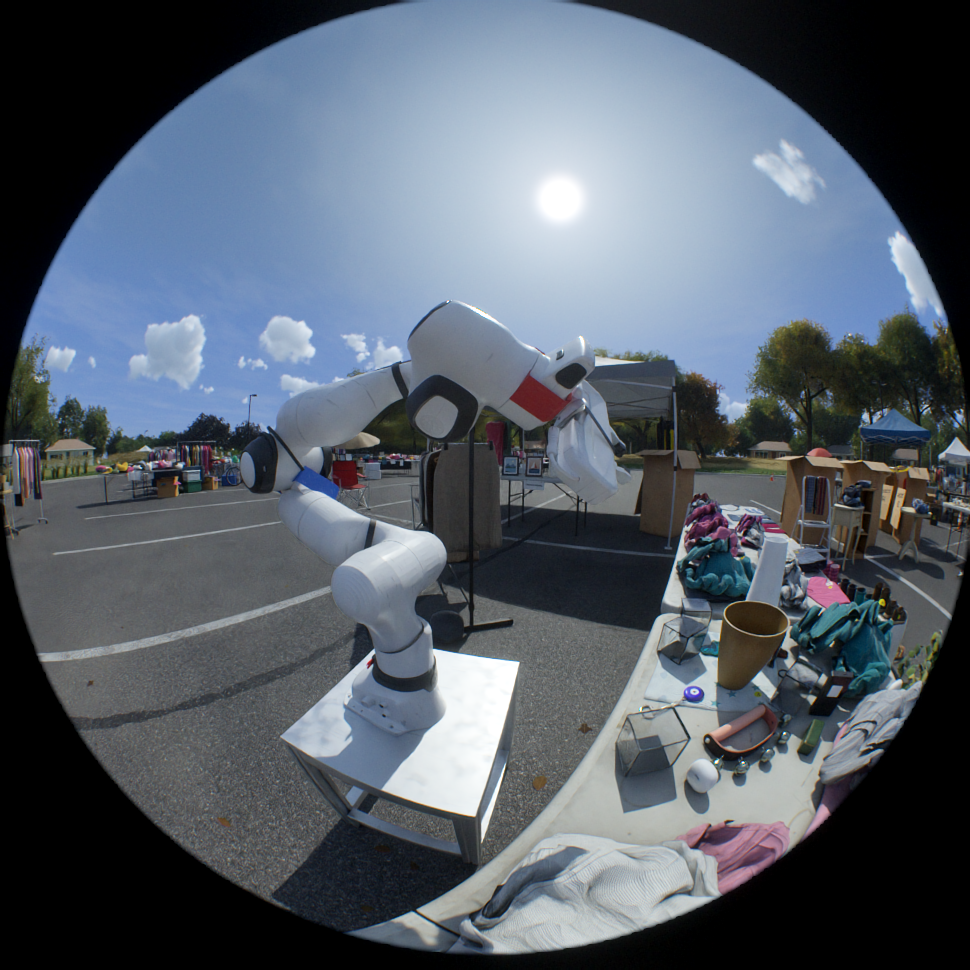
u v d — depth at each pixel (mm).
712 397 26758
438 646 1479
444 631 1510
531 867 94
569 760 699
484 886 80
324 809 388
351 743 366
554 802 218
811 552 753
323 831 295
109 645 450
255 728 625
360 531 496
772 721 211
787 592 548
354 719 433
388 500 6627
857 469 1807
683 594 806
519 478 4166
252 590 1775
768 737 179
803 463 2300
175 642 869
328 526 467
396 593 392
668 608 758
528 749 775
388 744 384
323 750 328
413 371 339
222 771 335
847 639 210
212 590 1589
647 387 4530
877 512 1507
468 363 298
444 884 190
